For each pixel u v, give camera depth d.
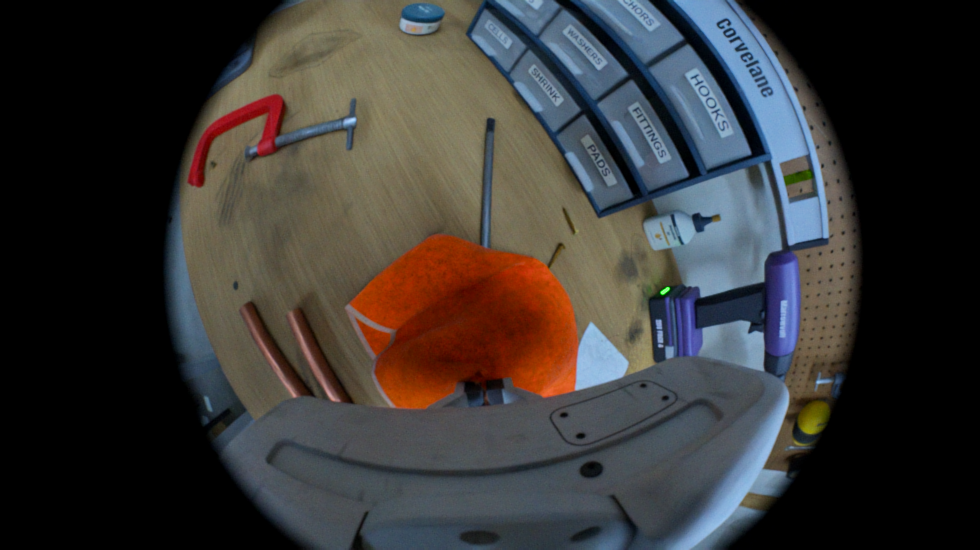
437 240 0.167
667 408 0.055
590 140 0.228
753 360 0.296
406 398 0.119
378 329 0.144
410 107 0.186
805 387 0.148
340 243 0.151
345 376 0.139
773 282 0.147
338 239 0.150
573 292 0.250
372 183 0.167
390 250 0.171
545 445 0.053
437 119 0.199
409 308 0.152
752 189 0.205
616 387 0.079
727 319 0.215
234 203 0.092
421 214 0.185
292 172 0.128
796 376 0.175
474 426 0.065
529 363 0.148
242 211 0.099
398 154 0.179
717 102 0.103
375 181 0.168
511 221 0.224
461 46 0.222
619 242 0.299
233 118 0.069
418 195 0.185
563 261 0.248
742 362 0.325
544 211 0.244
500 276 0.186
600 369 0.254
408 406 0.121
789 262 0.124
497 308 0.160
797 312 0.116
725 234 0.282
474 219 0.207
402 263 0.153
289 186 0.127
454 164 0.203
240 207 0.097
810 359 0.144
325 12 0.112
